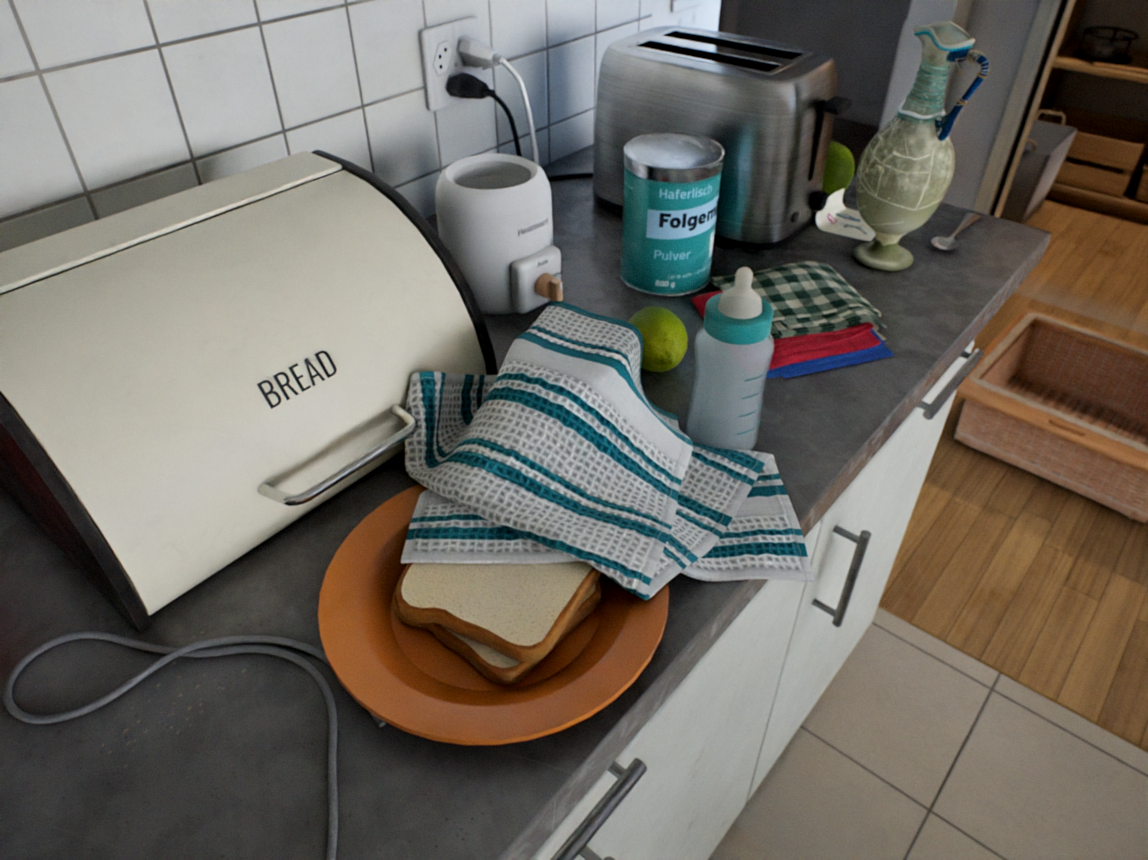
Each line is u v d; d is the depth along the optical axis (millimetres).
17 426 483
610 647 509
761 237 929
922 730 1474
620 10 1144
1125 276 2767
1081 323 2537
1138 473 1820
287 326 592
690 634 536
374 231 659
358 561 560
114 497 509
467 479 581
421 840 434
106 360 525
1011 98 2313
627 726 497
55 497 486
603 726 485
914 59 2299
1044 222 3090
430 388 646
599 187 1028
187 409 541
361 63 864
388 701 475
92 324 534
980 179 2482
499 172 852
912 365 774
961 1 2187
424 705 475
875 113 3842
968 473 2005
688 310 852
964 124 2436
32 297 541
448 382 668
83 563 547
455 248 810
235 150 797
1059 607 1688
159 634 537
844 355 781
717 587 567
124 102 703
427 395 644
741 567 577
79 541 506
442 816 444
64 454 495
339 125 875
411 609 514
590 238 980
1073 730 1474
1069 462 1912
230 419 557
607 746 483
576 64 1120
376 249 651
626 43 944
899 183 838
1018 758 1433
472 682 504
